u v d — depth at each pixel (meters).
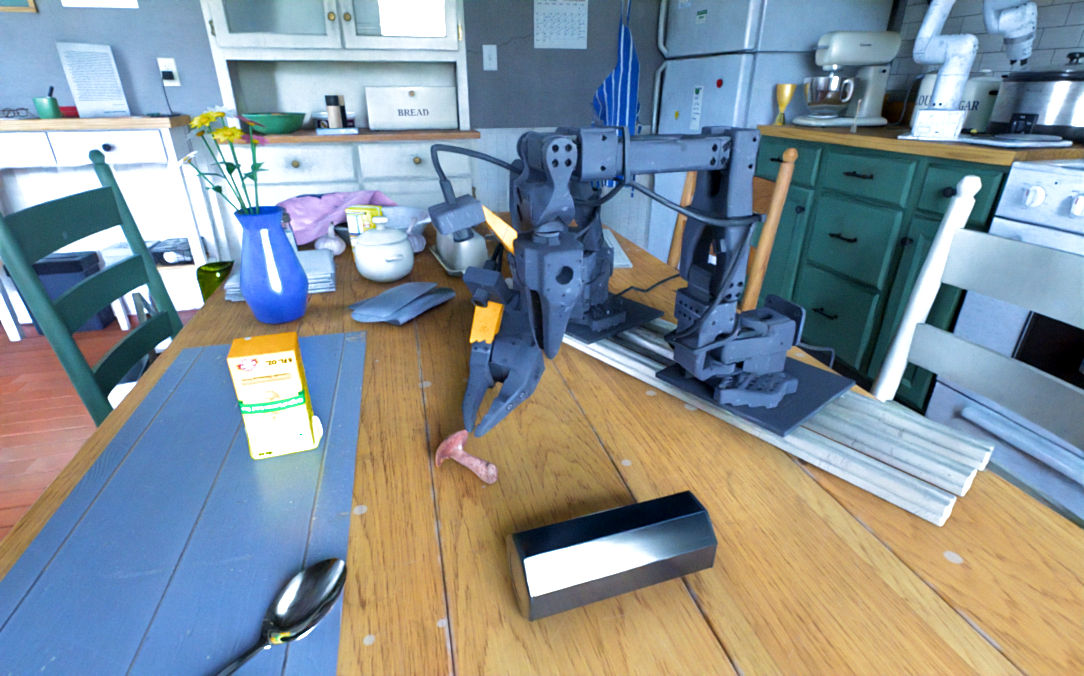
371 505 0.438
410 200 2.521
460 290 0.900
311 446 0.499
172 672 0.312
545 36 2.756
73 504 0.438
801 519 0.423
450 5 2.331
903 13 2.331
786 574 0.376
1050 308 0.643
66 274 2.479
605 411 0.564
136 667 0.315
